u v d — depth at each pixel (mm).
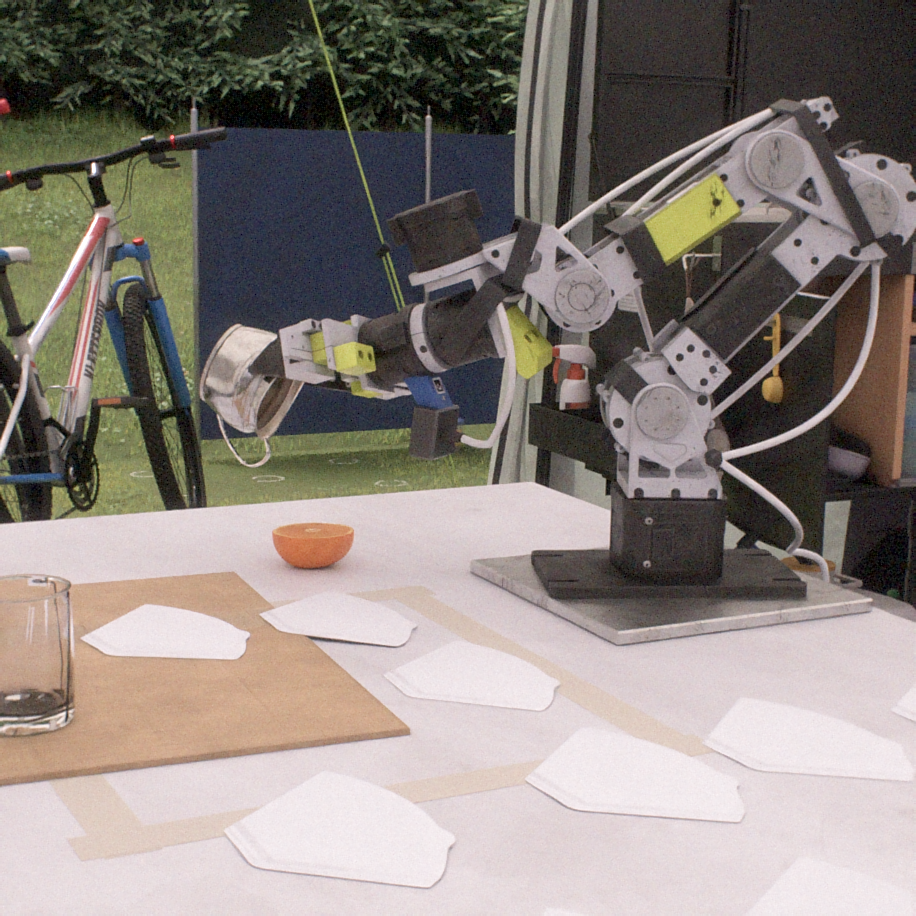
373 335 1335
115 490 5270
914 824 890
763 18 3053
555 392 3331
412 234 1290
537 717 1052
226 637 1190
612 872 822
